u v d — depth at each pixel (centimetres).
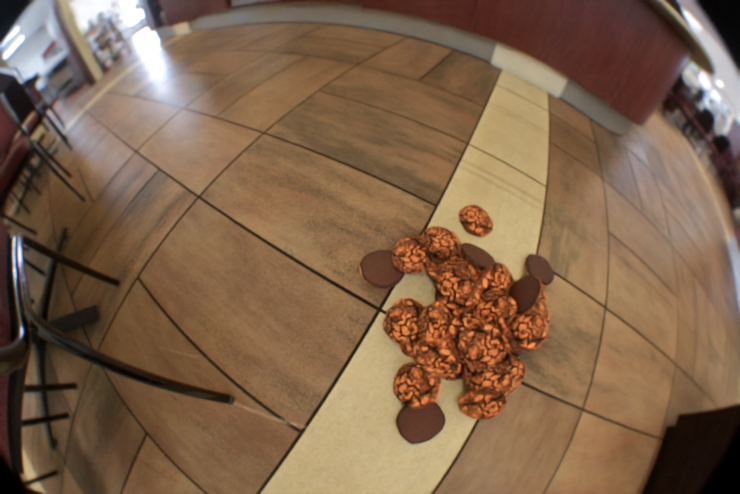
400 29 118.8
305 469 37.1
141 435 35.1
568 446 35.6
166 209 62.9
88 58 131.2
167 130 81.3
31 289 46.5
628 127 86.9
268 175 67.3
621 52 50.9
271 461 37.4
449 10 91.0
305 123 77.3
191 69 111.4
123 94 114.4
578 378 43.2
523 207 64.1
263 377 45.3
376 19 118.6
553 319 50.2
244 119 79.9
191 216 61.6
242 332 49.1
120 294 50.8
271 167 68.6
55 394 31.6
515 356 40.3
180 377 43.5
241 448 38.1
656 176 82.3
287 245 58.0
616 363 43.3
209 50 125.9
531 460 35.7
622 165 79.9
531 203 64.9
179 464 33.8
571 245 59.1
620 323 48.2
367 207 62.6
